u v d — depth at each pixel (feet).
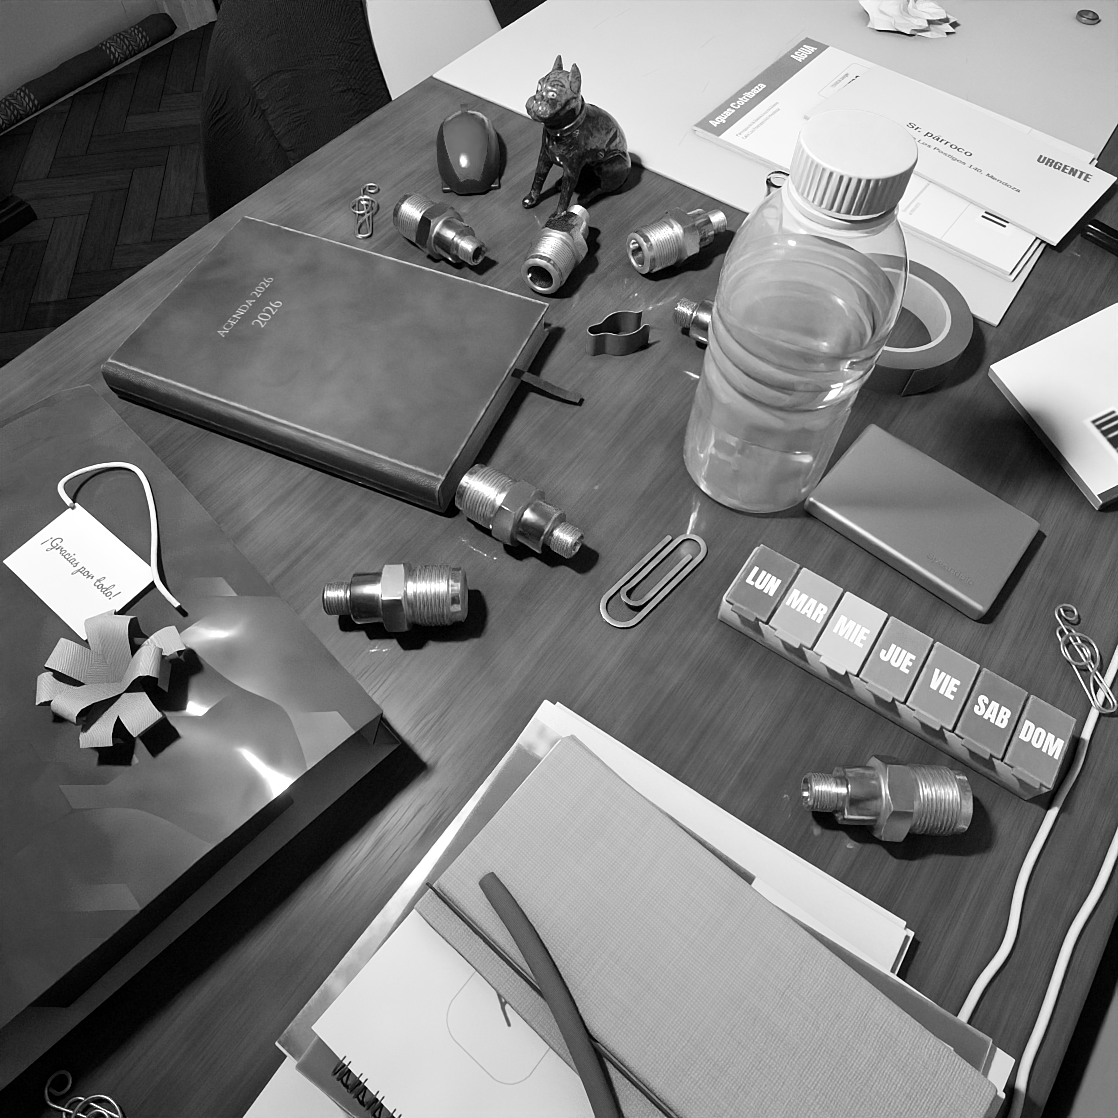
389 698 1.385
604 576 1.509
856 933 1.159
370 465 1.529
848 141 1.040
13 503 1.408
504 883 0.979
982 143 2.160
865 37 2.492
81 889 1.053
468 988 0.965
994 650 1.437
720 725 1.365
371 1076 0.916
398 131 2.221
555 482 1.617
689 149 2.170
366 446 1.545
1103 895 1.226
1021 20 2.576
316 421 1.575
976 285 1.909
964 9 2.603
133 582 1.270
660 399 1.728
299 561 1.521
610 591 1.485
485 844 1.002
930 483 1.569
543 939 0.947
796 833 1.275
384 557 1.526
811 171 1.039
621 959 0.937
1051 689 1.400
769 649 1.436
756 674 1.412
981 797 1.304
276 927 1.199
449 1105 0.903
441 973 0.973
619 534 1.556
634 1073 0.881
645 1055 0.887
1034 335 1.840
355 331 1.699
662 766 1.329
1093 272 1.956
